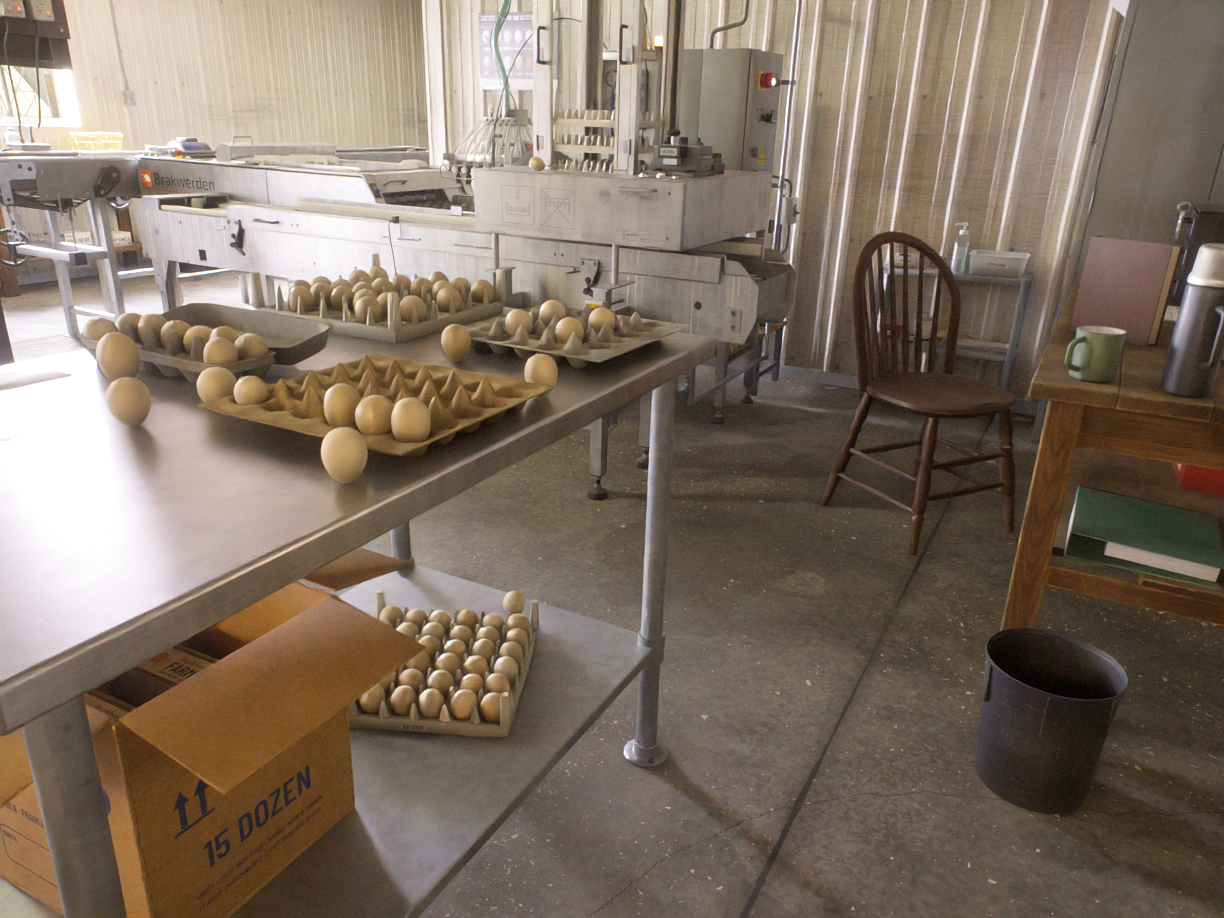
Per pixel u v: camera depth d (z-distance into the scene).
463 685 1.518
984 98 3.836
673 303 2.985
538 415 1.126
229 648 1.342
